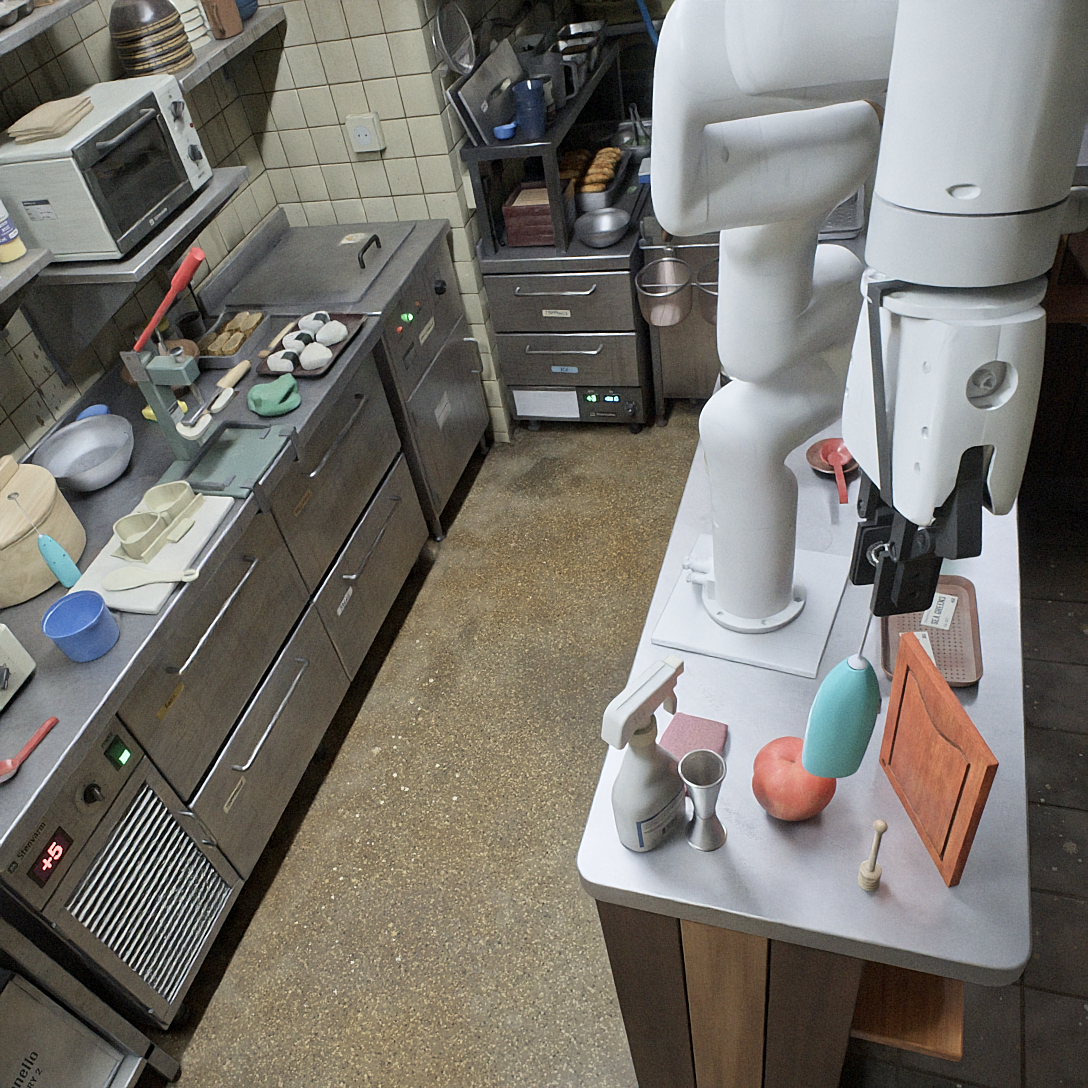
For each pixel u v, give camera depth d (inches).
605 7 127.80
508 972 76.24
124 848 66.96
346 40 94.03
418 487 108.21
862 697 23.05
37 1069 63.22
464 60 100.27
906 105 14.36
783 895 36.74
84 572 71.44
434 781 90.55
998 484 16.71
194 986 81.13
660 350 113.20
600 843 39.89
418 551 105.67
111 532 74.32
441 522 117.06
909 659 33.97
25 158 68.04
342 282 96.45
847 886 36.46
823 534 49.47
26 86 77.18
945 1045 43.38
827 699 23.48
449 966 77.62
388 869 85.01
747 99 25.04
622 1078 69.06
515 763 90.02
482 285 111.28
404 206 105.36
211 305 99.62
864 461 19.03
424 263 99.38
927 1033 43.88
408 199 104.58
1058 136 13.75
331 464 86.49
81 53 81.90
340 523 89.14
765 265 32.50
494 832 85.35
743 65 17.63
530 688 95.95
